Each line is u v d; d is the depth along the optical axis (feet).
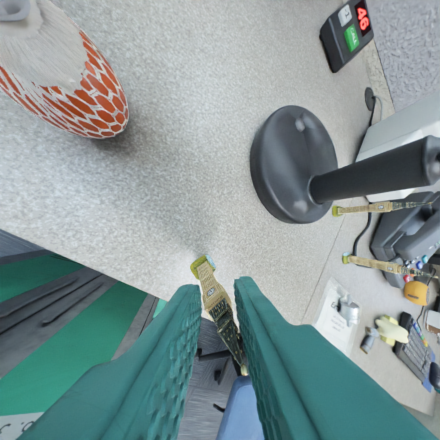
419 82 0.881
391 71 0.908
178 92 0.390
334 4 0.764
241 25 0.486
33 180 0.268
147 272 0.357
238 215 0.483
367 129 0.925
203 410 2.821
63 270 0.989
